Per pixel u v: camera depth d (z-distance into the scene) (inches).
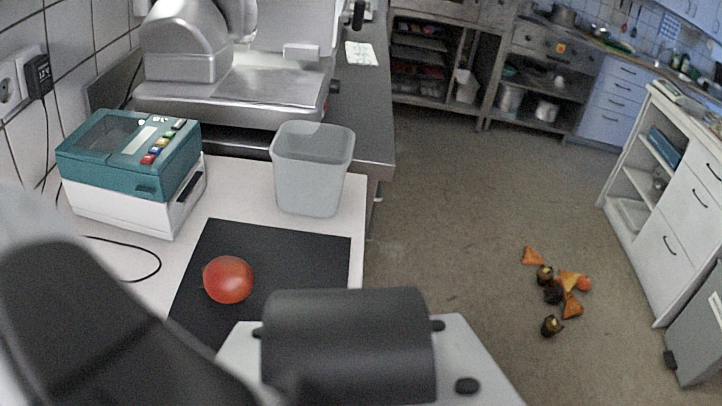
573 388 52.05
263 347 3.19
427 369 3.11
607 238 83.58
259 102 28.35
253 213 23.48
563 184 99.17
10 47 15.87
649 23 110.17
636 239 73.99
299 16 29.92
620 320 63.85
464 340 4.22
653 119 75.48
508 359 56.33
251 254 20.82
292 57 33.53
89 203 19.52
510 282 69.54
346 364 3.12
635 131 78.72
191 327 16.65
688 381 48.45
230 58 32.10
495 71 100.99
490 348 57.82
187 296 17.95
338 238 22.75
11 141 18.06
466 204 86.07
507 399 2.95
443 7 90.69
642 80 101.92
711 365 43.97
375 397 3.03
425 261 71.26
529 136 118.08
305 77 32.34
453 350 4.01
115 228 20.49
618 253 79.72
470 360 3.74
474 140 109.55
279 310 3.51
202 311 17.47
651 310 66.22
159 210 19.02
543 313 64.32
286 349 3.18
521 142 113.78
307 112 28.54
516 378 53.57
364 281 65.84
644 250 70.49
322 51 33.35
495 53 106.28
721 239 47.59
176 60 28.23
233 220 22.76
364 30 56.99
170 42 26.93
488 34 113.31
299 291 3.93
